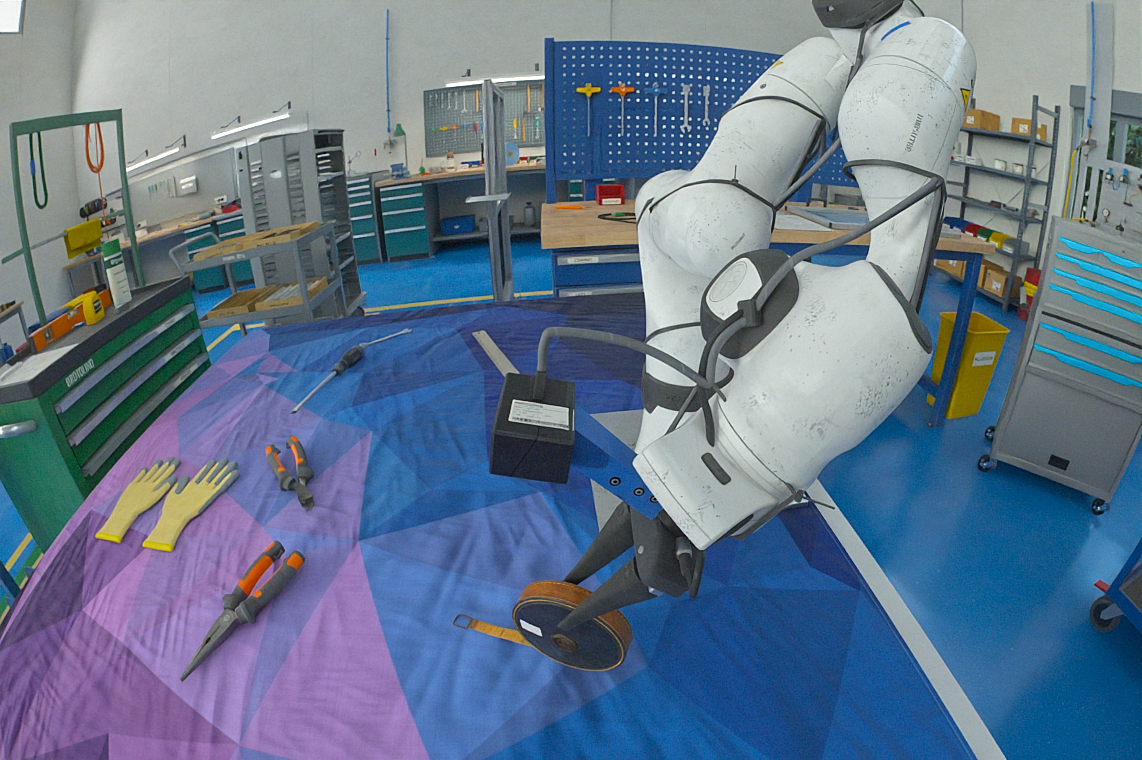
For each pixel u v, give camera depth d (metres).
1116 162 2.587
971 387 2.176
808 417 0.279
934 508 1.682
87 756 0.169
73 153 3.353
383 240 5.052
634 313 1.293
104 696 0.243
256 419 0.795
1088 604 1.154
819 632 0.467
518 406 0.290
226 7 3.506
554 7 4.717
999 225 4.155
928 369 2.756
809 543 0.587
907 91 0.335
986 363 2.122
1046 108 3.196
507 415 0.281
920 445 2.057
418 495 0.649
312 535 0.554
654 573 0.313
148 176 4.100
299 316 2.797
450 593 0.504
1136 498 1.571
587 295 1.424
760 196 0.481
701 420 0.311
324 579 0.493
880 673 0.413
